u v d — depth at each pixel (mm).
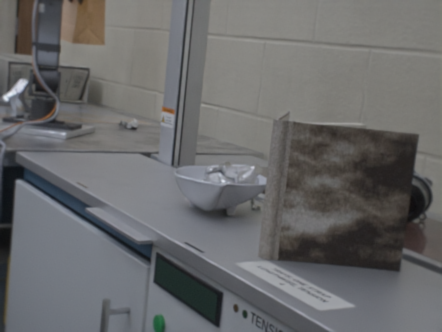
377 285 930
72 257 1358
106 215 1209
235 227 1149
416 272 1008
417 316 832
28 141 1789
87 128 2033
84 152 1755
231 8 2184
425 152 1563
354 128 970
